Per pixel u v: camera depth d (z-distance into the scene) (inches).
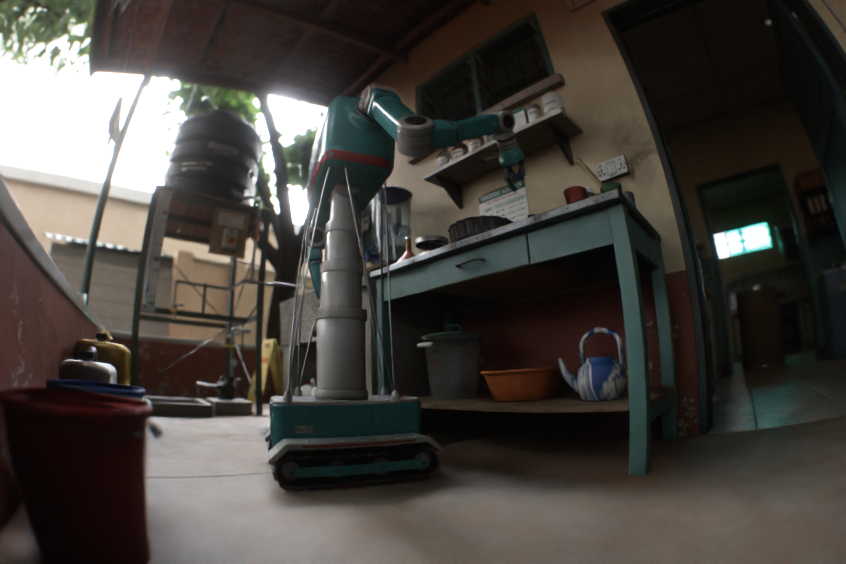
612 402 37.86
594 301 58.93
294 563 18.62
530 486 34.66
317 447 35.52
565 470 38.86
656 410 37.80
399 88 110.67
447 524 26.37
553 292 64.90
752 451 28.61
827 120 40.58
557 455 46.62
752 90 103.61
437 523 26.66
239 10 75.31
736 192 194.97
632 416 33.87
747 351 126.33
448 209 87.08
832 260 86.08
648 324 51.57
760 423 38.29
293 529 24.14
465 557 20.35
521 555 19.85
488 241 50.82
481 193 80.26
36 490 9.40
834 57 27.43
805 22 30.82
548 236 44.75
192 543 18.42
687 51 94.72
